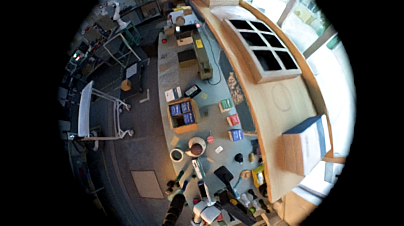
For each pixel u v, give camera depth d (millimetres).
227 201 211
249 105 190
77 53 845
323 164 1105
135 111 1500
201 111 685
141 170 1222
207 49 840
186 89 729
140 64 1542
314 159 93
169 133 645
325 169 1022
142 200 1034
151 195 1089
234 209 195
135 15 1863
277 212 382
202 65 629
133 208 932
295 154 118
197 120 537
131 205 952
